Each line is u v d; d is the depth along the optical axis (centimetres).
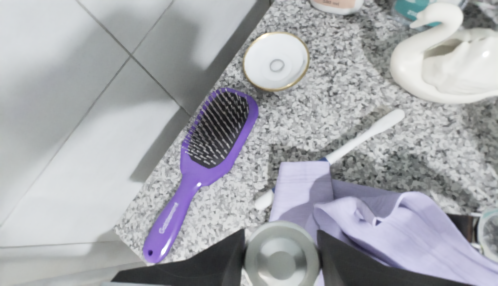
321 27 35.2
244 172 31.9
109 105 36.3
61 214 38.9
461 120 27.8
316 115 31.8
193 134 31.2
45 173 33.4
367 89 31.2
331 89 32.3
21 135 28.7
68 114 32.0
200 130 31.5
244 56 34.2
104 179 42.7
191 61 45.7
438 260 21.2
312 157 30.5
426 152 27.7
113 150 41.1
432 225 21.1
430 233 21.0
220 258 9.9
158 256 30.0
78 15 27.4
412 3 29.0
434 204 20.9
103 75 33.2
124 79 36.2
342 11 33.9
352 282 7.7
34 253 38.3
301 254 11.6
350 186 28.0
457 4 26.6
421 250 21.9
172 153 35.0
